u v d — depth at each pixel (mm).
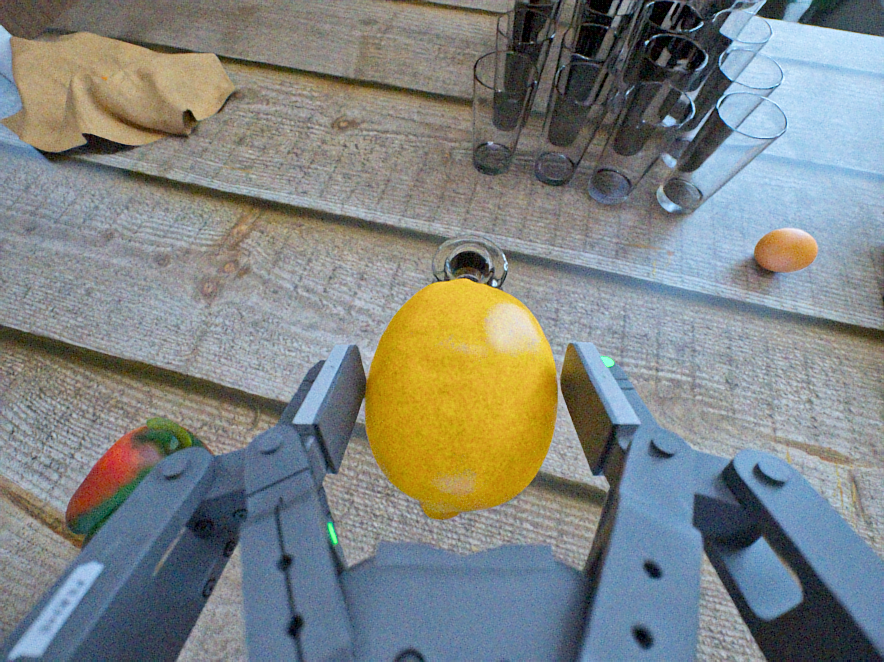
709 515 68
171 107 400
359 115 448
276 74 479
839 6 1847
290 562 52
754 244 376
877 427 302
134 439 229
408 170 413
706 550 73
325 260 364
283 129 438
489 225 383
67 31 516
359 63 490
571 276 358
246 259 363
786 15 1998
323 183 404
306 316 339
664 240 377
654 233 380
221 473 74
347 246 370
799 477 63
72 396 307
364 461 289
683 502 60
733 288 355
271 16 533
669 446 68
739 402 310
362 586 52
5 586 253
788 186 408
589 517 274
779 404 309
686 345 330
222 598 252
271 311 341
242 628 245
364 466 287
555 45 510
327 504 82
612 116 452
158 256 364
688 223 386
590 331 335
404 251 369
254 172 410
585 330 335
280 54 496
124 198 393
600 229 382
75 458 287
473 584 51
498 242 374
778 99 468
